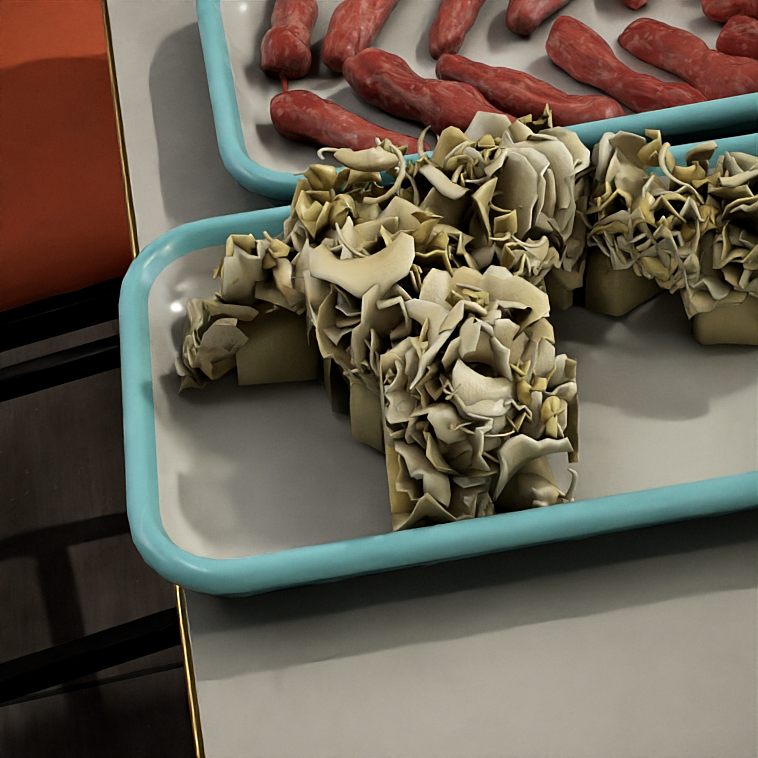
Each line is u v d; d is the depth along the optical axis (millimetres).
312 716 523
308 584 550
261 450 589
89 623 1674
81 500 1779
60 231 1260
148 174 699
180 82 738
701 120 669
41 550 1738
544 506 551
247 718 524
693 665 528
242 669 536
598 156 609
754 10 729
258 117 707
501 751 511
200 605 553
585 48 708
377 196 629
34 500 1782
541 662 532
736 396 593
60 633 1668
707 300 596
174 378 610
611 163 606
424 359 535
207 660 539
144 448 568
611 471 574
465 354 539
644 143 612
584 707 520
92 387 1886
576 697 522
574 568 555
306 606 551
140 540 544
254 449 589
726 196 600
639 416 589
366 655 537
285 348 599
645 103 687
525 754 510
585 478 572
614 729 514
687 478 570
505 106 693
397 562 536
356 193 627
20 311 1268
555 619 542
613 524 541
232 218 641
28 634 1669
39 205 1269
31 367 1641
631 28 726
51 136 1309
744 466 572
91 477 1799
